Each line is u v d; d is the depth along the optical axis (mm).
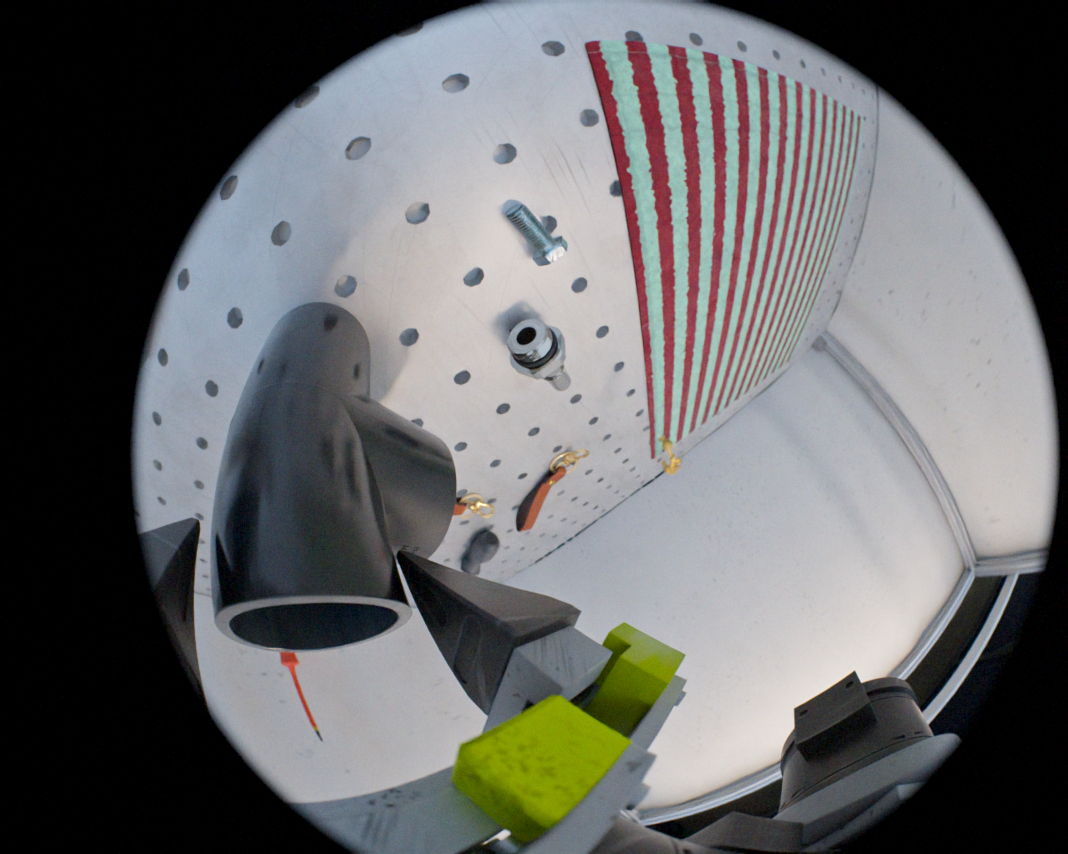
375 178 58
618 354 257
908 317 286
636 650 69
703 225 172
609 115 78
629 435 401
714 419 557
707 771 368
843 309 462
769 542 517
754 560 522
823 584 449
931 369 284
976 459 214
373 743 187
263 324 65
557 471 347
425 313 134
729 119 87
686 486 619
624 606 582
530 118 69
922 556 348
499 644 55
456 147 68
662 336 265
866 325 420
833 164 127
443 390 184
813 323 470
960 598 219
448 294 134
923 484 391
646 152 106
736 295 267
